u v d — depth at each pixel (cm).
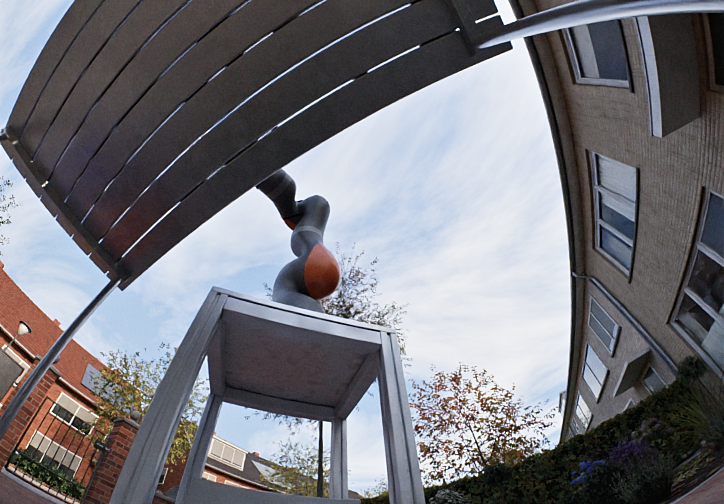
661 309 377.1
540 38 365.4
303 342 61.1
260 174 52.2
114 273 60.2
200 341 41.8
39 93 35.2
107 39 33.5
